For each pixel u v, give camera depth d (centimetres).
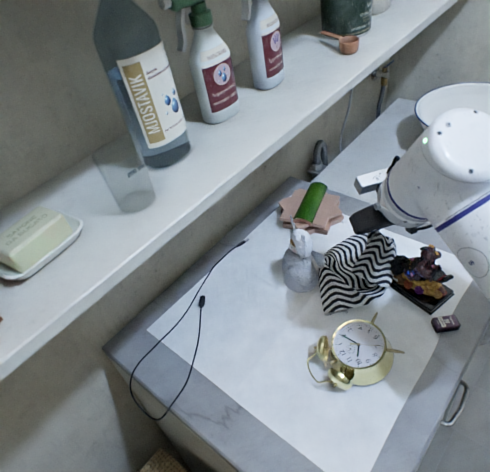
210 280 98.8
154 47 54.6
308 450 68.4
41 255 52.2
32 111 63.3
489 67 131.1
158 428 120.3
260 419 73.2
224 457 70.0
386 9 100.5
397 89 155.4
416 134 135.1
